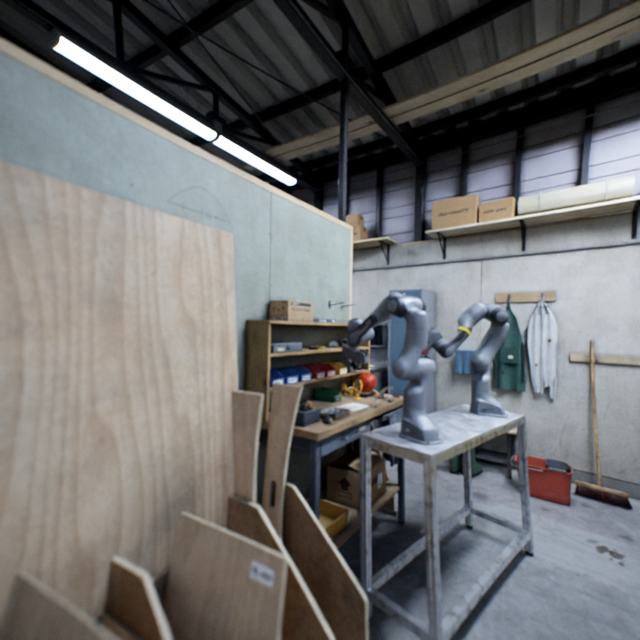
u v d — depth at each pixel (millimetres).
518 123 3993
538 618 1990
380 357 4717
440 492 3240
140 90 3190
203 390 1659
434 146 4448
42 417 1194
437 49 3400
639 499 3432
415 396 1858
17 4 2646
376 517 2784
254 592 1155
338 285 2891
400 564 2067
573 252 3687
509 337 3897
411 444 1760
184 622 1279
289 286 2383
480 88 3300
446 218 4017
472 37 3290
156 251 1527
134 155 1569
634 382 3442
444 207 4033
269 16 3326
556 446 3714
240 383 2030
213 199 1886
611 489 3287
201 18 3292
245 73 3853
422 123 4385
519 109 3997
